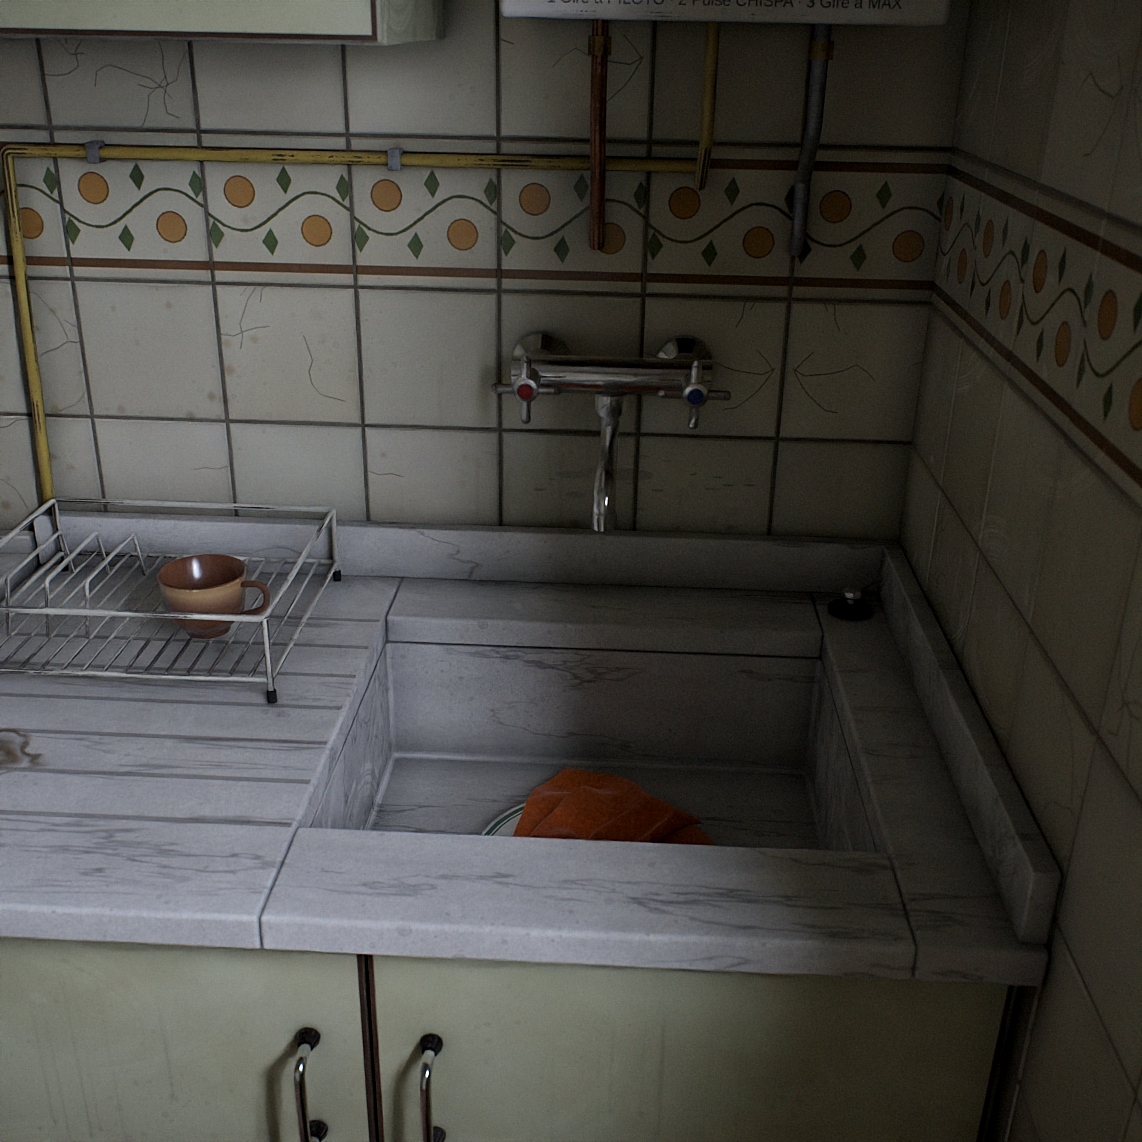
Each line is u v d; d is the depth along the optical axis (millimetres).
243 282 1299
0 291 1313
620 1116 968
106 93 1228
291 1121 987
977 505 1075
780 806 1303
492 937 870
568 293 1288
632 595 1371
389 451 1365
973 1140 960
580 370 1243
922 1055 928
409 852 945
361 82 1212
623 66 1195
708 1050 936
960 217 1165
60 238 1288
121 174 1258
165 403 1355
